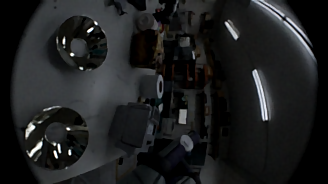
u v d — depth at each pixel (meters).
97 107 0.200
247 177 0.784
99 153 0.185
